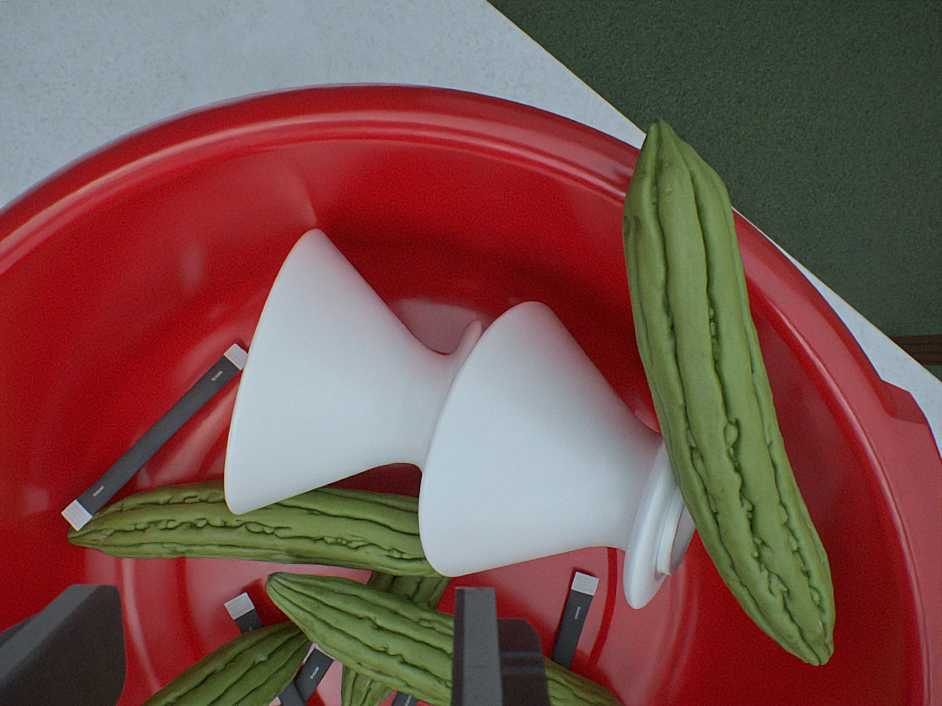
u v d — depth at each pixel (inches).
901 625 9.42
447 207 11.61
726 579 9.52
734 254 8.21
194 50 14.89
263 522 12.71
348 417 10.68
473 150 9.45
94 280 10.90
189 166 9.46
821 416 9.69
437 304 14.71
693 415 8.51
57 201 9.31
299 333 10.15
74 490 13.94
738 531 8.84
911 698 9.32
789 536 8.93
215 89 14.88
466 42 14.86
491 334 10.79
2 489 12.07
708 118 48.01
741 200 47.92
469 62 14.85
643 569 9.84
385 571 12.50
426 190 11.02
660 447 9.91
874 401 9.21
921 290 47.75
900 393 9.59
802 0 48.06
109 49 14.91
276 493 11.07
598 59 48.11
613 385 14.58
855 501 9.77
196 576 14.60
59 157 14.89
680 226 7.92
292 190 10.85
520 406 10.48
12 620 12.69
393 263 14.38
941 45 47.96
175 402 14.69
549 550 11.17
